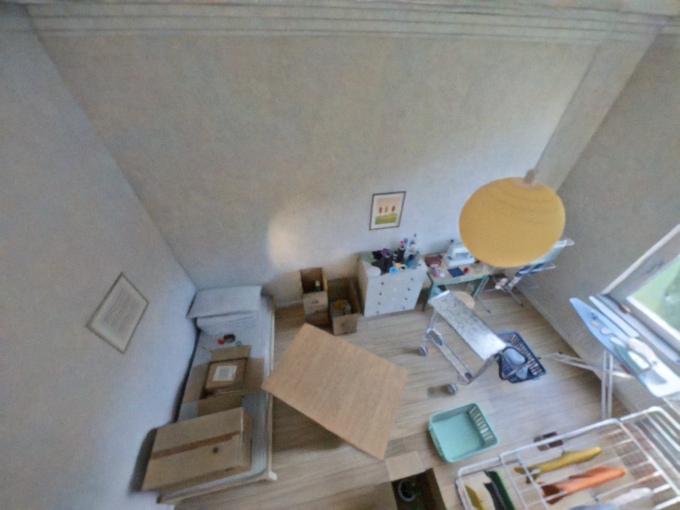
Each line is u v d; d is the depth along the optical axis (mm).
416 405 2726
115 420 1657
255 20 1558
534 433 2533
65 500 1272
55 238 1417
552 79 2223
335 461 2353
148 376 2036
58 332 1366
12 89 1274
